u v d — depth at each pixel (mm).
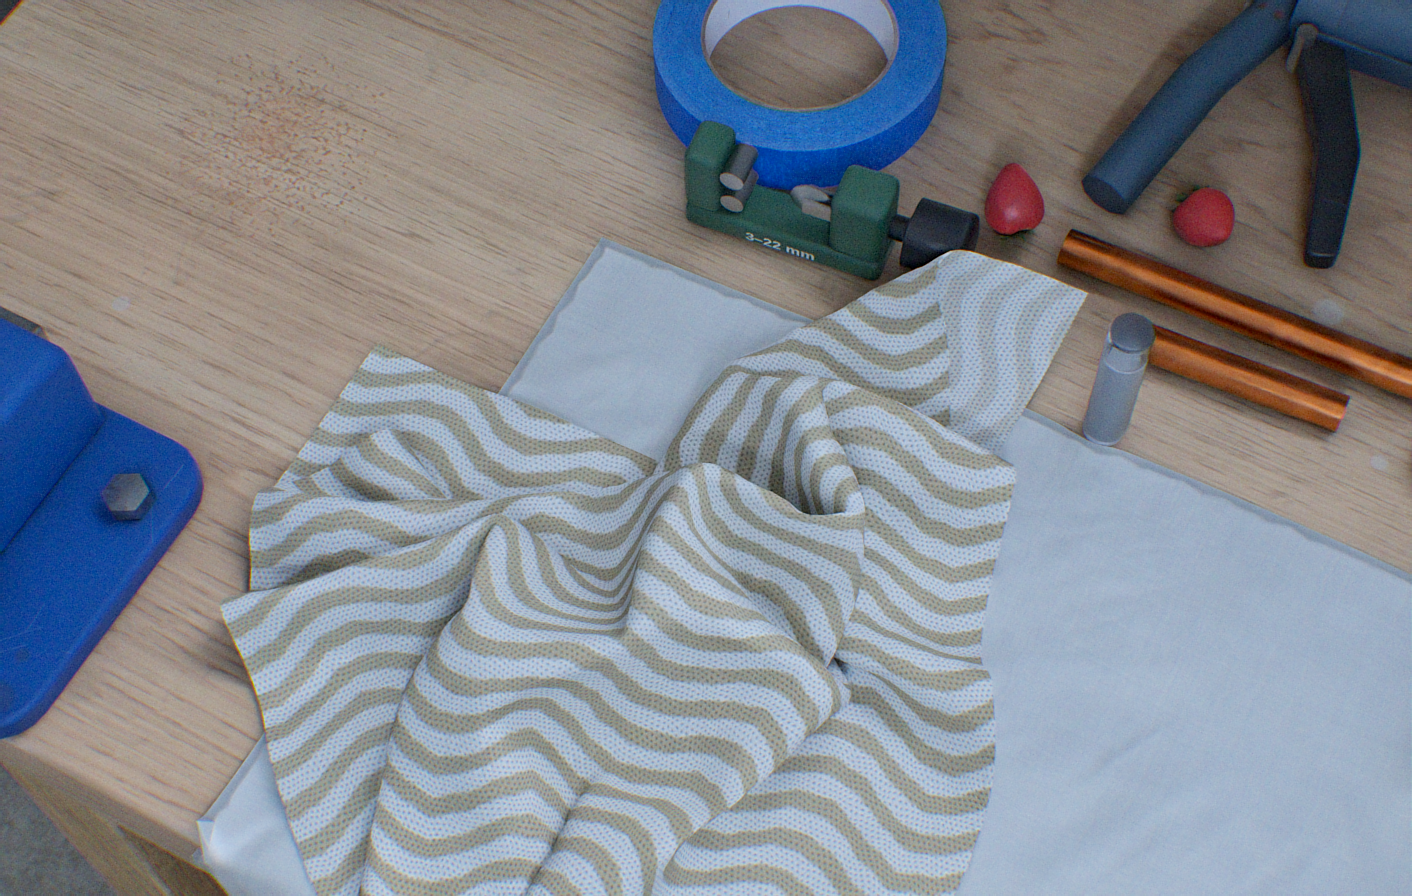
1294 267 839
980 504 768
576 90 889
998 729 746
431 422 810
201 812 738
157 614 775
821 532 725
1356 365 803
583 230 854
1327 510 786
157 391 822
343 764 736
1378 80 883
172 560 786
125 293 844
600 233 854
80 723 755
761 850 724
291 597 746
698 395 815
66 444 778
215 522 793
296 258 851
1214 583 771
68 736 753
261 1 916
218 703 758
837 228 816
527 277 844
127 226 860
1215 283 822
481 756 709
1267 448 799
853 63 893
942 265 803
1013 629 764
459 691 709
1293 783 734
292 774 735
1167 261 841
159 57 903
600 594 747
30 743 752
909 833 726
